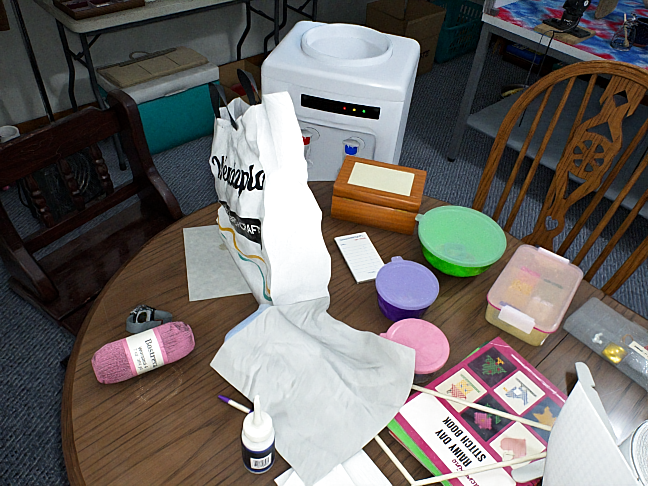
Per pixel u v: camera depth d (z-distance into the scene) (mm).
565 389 954
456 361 982
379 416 866
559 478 695
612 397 948
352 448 837
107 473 791
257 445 745
